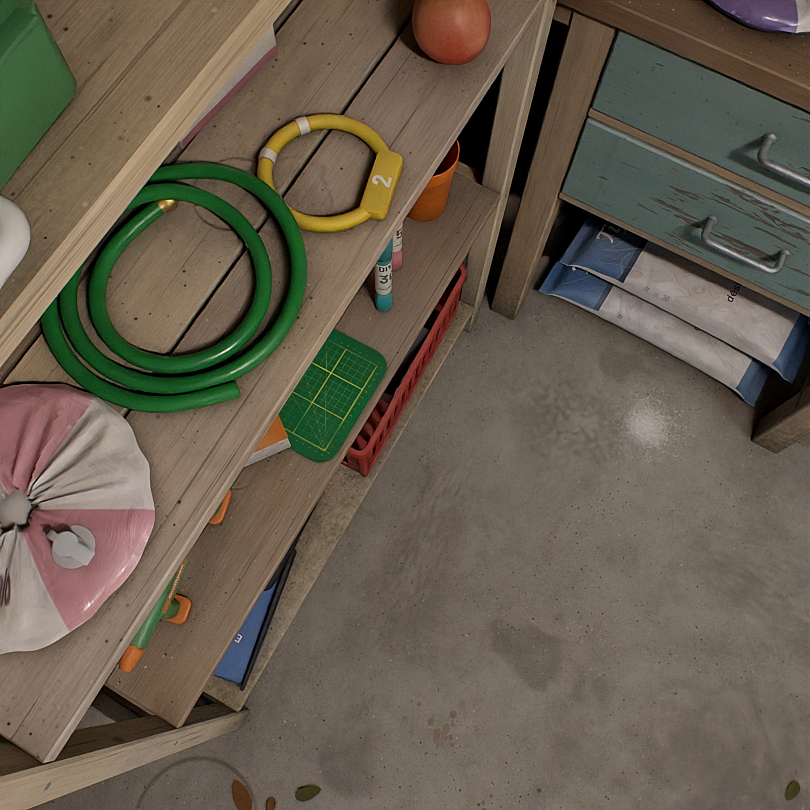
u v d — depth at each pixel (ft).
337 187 2.415
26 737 1.888
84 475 2.051
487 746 4.609
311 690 4.696
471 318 5.255
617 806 4.512
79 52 1.103
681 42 2.844
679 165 3.424
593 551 4.998
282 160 2.444
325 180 2.423
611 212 3.935
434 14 2.361
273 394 2.189
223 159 2.443
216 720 3.745
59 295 2.237
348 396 3.499
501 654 4.782
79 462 2.059
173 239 2.347
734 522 5.074
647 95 3.183
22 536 2.000
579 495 5.118
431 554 4.976
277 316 2.268
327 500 4.649
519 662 4.768
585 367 5.417
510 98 3.267
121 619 1.983
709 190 3.460
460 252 3.762
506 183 3.821
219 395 2.138
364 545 4.988
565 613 4.868
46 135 1.055
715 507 5.105
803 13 2.735
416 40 2.475
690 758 4.603
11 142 0.996
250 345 2.237
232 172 2.331
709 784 4.558
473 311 5.151
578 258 5.092
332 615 4.843
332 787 4.523
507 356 5.435
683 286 4.893
